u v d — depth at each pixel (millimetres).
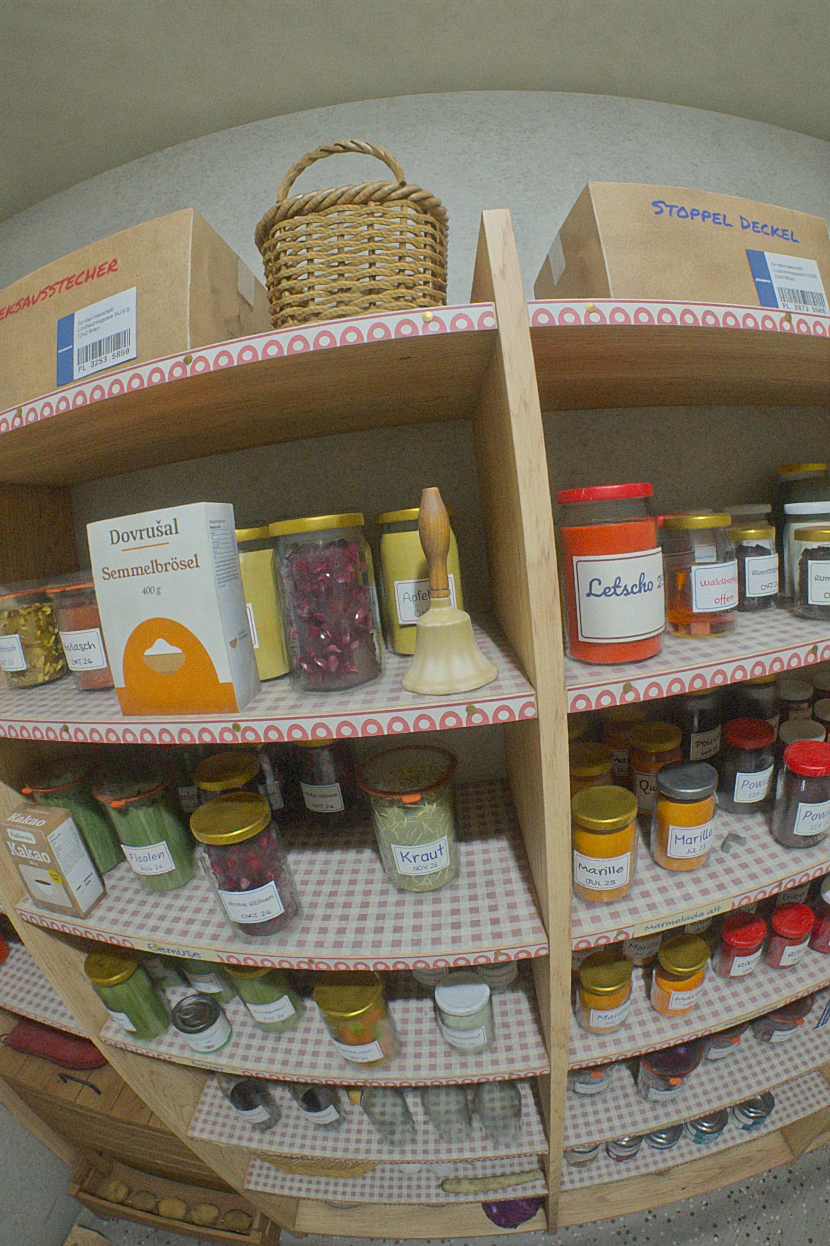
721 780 533
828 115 531
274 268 367
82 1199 433
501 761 714
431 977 548
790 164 615
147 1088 431
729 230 363
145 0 291
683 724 614
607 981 447
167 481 656
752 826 484
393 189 341
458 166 614
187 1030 416
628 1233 500
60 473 538
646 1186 585
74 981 416
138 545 344
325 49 464
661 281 365
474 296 436
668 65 505
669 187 355
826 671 717
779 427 670
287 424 544
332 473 663
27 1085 463
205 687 357
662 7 386
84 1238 370
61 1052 546
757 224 363
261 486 662
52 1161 467
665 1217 518
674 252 363
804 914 474
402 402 520
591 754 538
